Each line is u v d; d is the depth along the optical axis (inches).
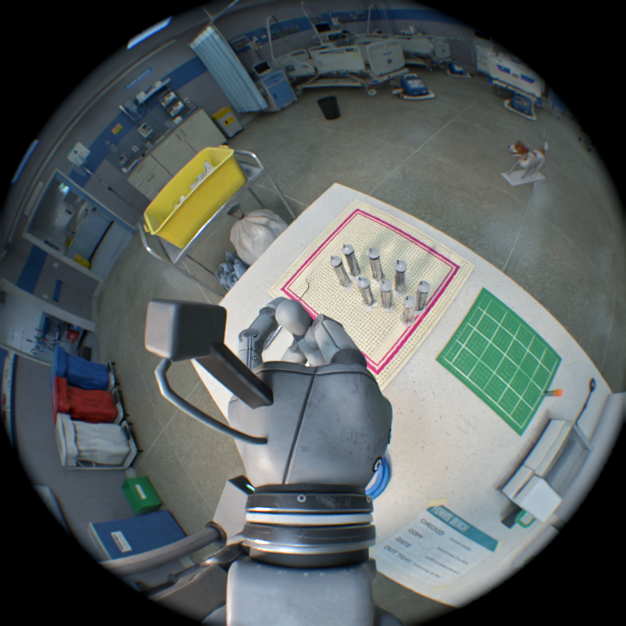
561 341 12.98
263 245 50.45
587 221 31.65
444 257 20.11
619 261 21.91
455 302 18.59
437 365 17.53
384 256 22.34
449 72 83.25
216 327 2.88
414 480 14.76
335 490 2.84
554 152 41.30
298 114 102.06
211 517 45.06
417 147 63.74
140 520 35.37
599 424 7.01
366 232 23.98
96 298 120.86
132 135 78.47
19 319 63.36
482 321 17.03
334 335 5.16
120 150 79.26
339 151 74.94
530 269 39.45
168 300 2.34
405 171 61.44
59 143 39.45
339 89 105.12
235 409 4.37
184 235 33.94
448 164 57.14
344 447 3.28
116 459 51.59
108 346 90.82
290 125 98.05
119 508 39.10
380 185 62.50
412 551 11.58
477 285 18.22
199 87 83.74
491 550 7.99
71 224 139.68
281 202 73.87
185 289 76.48
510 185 47.12
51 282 79.45
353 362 4.30
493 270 17.96
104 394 64.78
